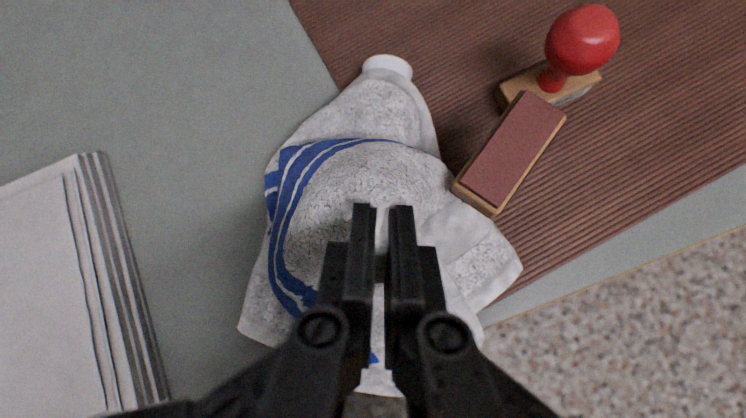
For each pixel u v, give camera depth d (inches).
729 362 34.24
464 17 9.78
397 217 4.07
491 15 9.72
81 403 7.74
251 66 10.20
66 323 8.12
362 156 5.30
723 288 35.60
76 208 8.77
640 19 9.32
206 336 8.74
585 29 6.41
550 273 8.35
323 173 5.44
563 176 8.65
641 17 9.33
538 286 8.31
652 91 8.90
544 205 8.55
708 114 8.66
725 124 8.57
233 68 10.23
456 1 9.90
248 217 9.27
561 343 35.84
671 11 9.29
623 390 34.52
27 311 8.26
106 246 8.80
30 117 10.49
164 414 2.60
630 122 8.78
